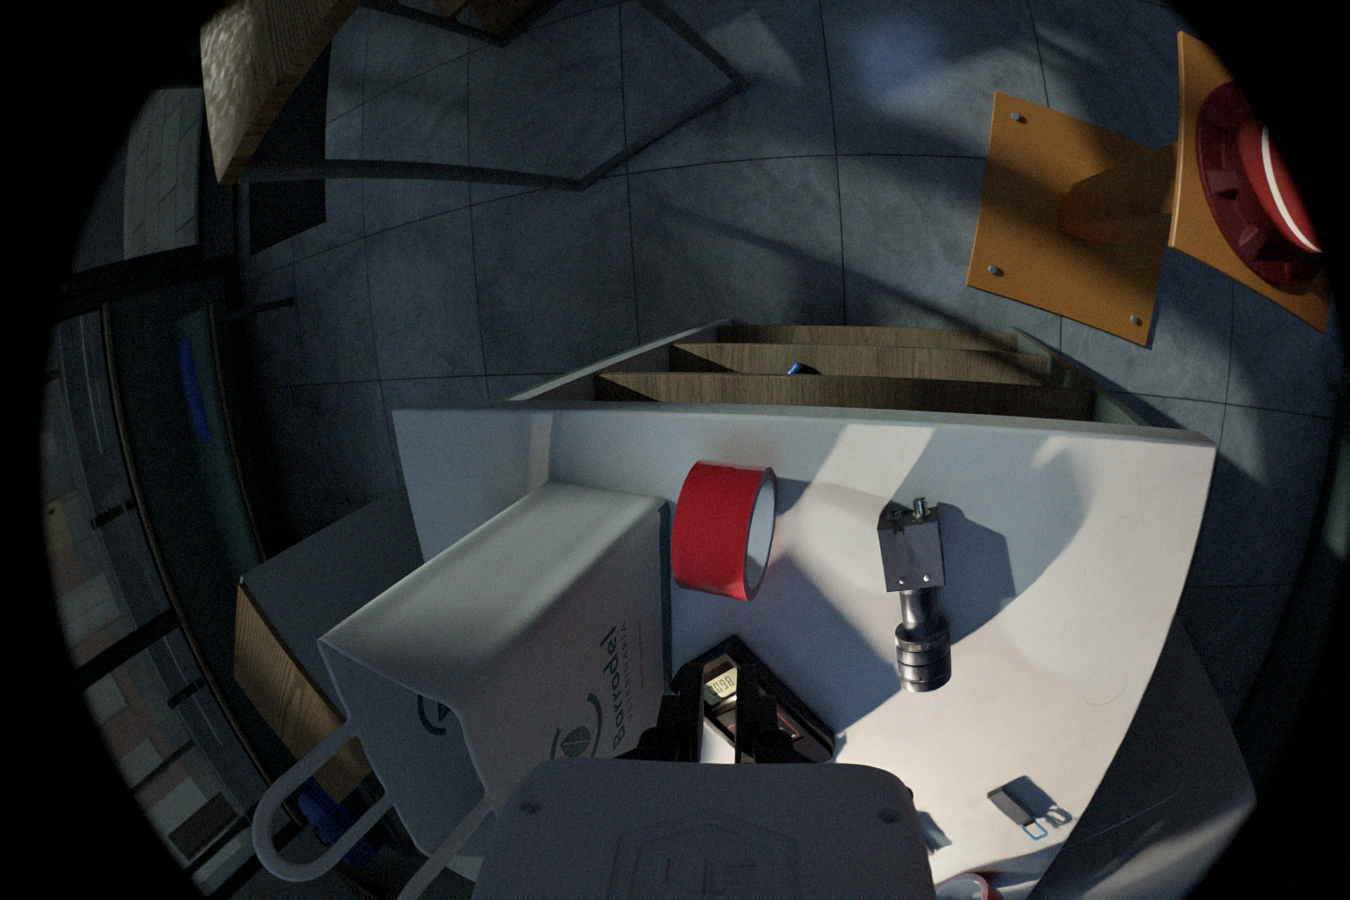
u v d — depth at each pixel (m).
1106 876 0.529
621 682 0.434
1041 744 0.440
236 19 0.415
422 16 0.974
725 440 0.453
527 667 0.305
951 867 0.526
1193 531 0.338
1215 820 0.441
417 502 0.597
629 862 0.101
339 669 0.300
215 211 1.775
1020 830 0.478
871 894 0.089
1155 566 0.359
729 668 0.492
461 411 0.535
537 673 0.317
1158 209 0.510
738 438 0.449
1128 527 0.360
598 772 0.131
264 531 2.264
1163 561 0.355
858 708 0.492
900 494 0.419
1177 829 0.487
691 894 0.093
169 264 1.603
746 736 0.173
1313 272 0.292
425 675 0.268
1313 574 0.838
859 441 0.418
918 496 0.415
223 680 1.937
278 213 1.781
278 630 1.232
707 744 0.568
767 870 0.099
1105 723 0.410
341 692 0.301
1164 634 0.368
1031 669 0.423
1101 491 0.362
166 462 1.718
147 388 1.594
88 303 1.221
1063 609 0.398
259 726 2.098
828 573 0.459
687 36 0.824
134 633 1.491
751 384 0.714
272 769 2.116
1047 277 1.067
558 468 0.515
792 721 0.483
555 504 0.472
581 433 0.495
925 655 0.404
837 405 0.686
